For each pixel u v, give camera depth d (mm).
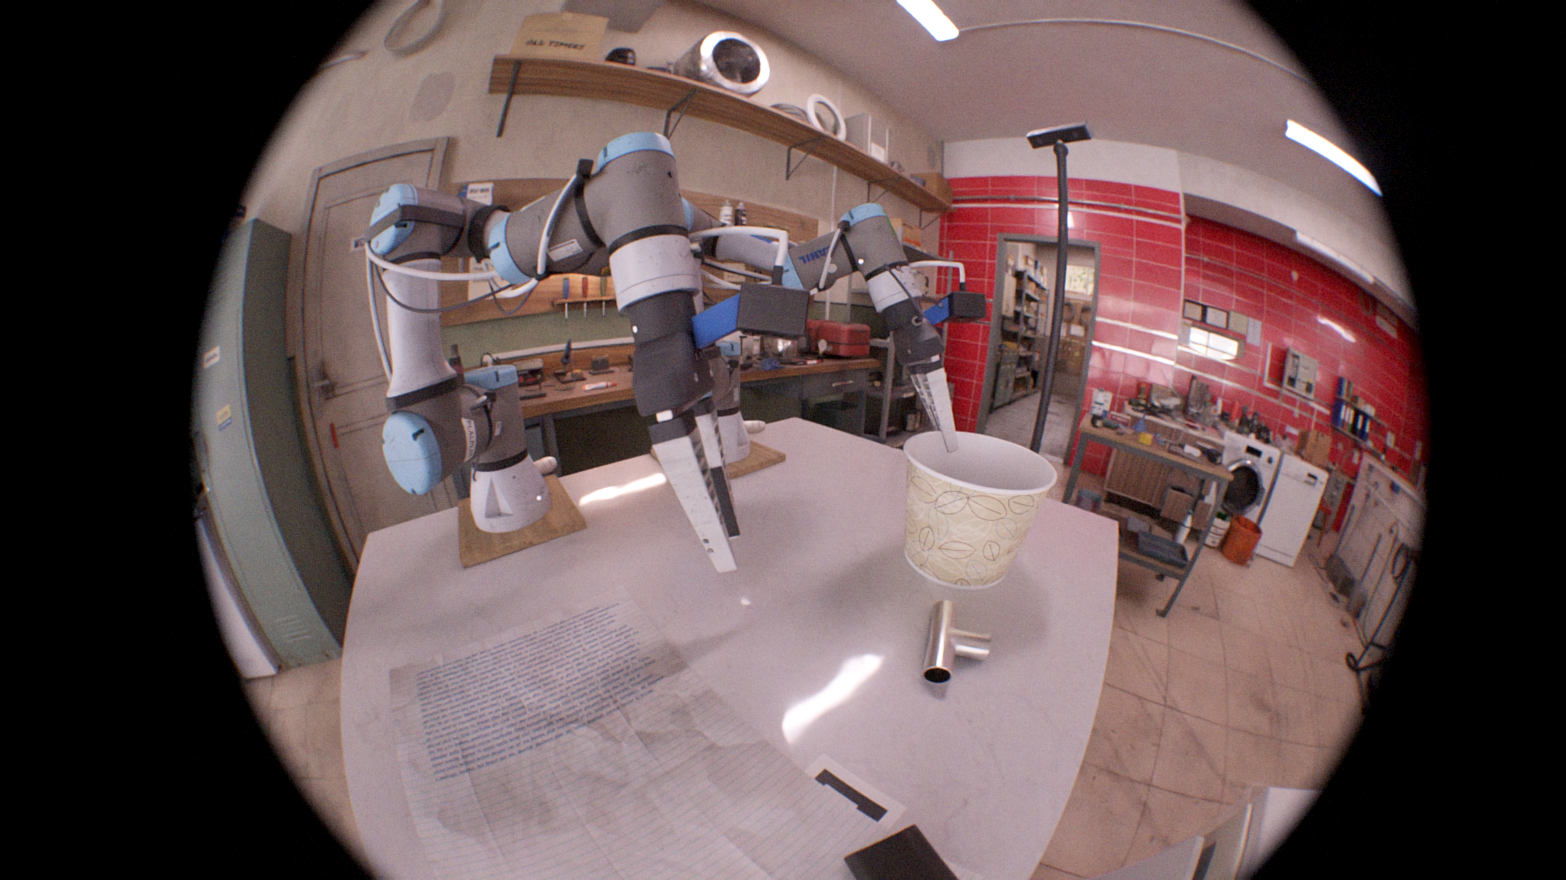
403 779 73
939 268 3756
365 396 835
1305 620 676
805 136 1880
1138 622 1252
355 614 179
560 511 460
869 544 480
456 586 294
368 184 516
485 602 289
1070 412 5624
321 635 425
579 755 176
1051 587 385
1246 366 2384
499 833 88
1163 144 1622
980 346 3656
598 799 148
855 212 426
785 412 2771
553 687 226
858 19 1405
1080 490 1870
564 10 687
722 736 220
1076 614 336
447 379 268
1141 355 2506
